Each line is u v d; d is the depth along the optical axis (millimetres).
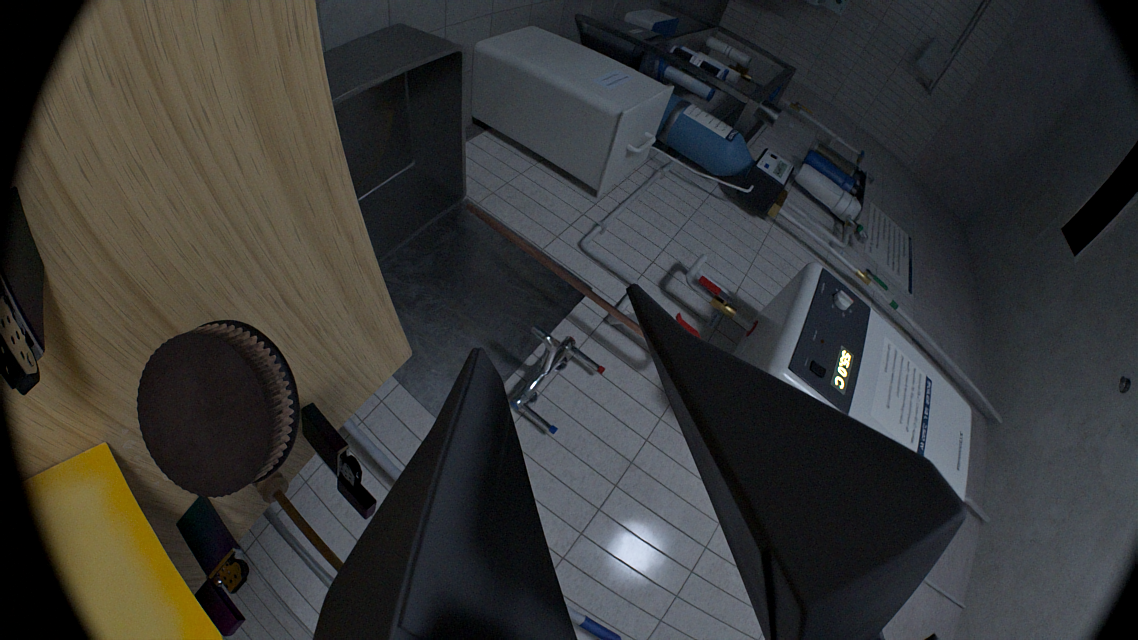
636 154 1317
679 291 1190
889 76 2044
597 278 1149
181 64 53
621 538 808
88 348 57
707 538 839
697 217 1381
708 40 1767
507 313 1027
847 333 763
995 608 631
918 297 1524
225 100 74
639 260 1217
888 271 1542
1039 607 448
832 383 686
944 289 1647
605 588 744
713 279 1169
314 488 703
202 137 74
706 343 65
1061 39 834
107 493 58
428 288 1013
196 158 76
